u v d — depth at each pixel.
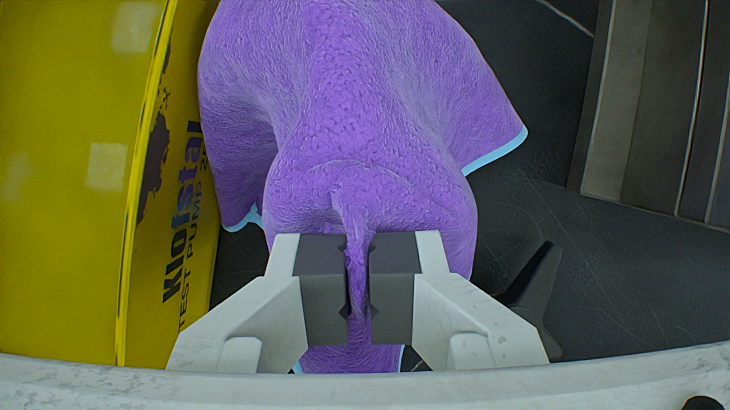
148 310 0.176
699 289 0.295
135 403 0.050
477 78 0.181
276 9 0.120
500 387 0.054
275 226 0.120
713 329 0.300
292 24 0.113
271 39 0.124
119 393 0.051
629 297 0.293
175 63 0.156
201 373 0.056
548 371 0.056
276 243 0.096
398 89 0.119
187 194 0.199
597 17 0.267
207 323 0.074
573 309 0.292
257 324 0.079
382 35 0.119
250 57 0.133
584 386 0.053
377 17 0.120
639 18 0.248
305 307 0.091
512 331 0.072
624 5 0.247
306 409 0.051
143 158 0.148
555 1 0.266
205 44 0.152
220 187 0.229
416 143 0.116
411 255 0.093
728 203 0.169
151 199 0.162
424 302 0.087
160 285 0.186
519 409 0.050
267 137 0.209
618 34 0.249
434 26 0.149
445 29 0.155
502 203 0.281
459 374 0.056
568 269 0.288
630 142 0.257
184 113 0.177
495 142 0.210
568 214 0.284
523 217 0.283
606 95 0.253
